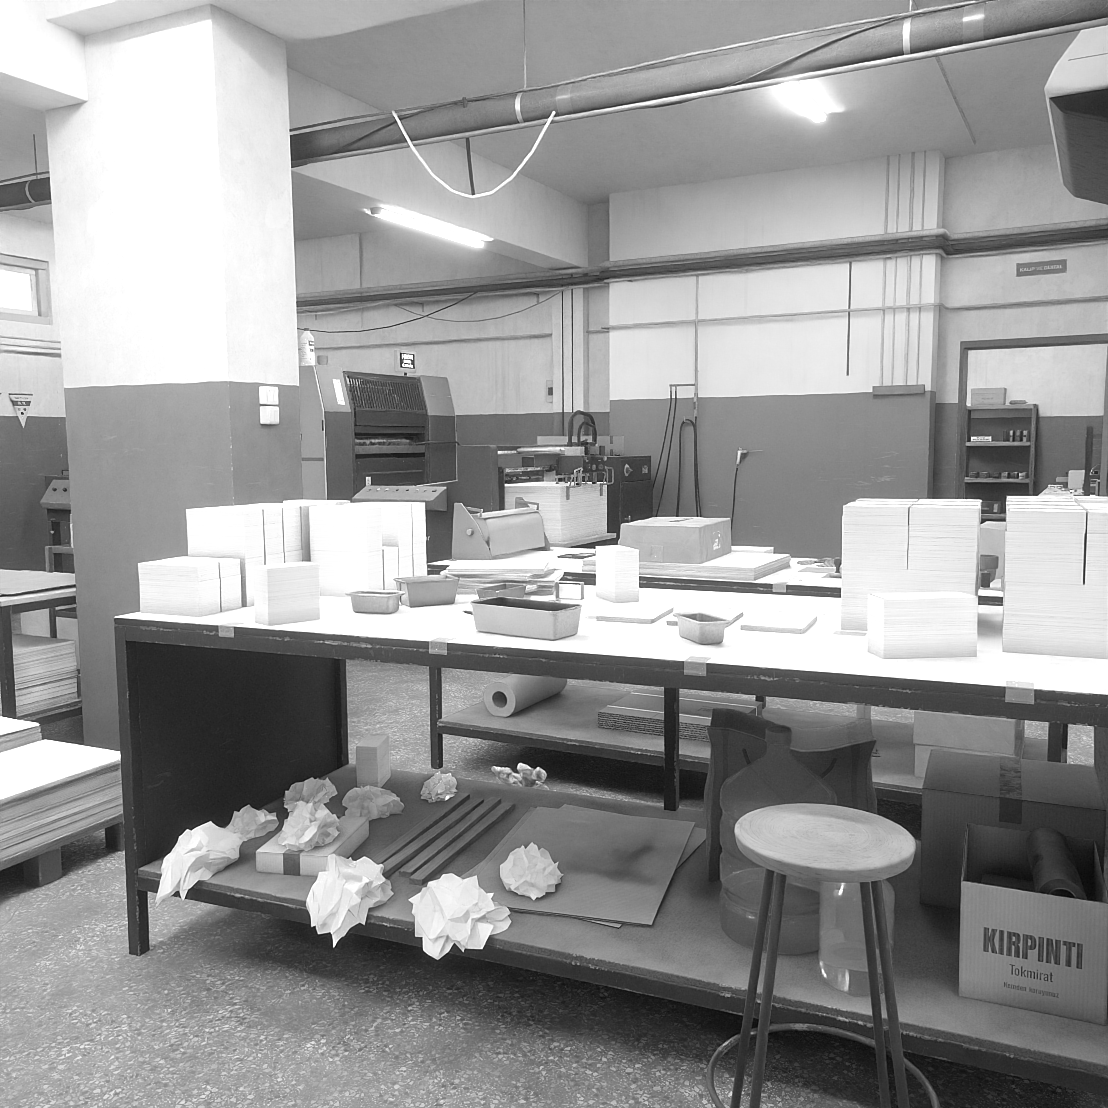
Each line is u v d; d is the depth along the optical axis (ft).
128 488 14.505
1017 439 39.709
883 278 23.407
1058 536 7.265
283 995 8.884
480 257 29.143
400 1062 7.913
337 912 8.547
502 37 16.210
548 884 8.775
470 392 29.718
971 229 23.305
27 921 10.342
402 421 25.005
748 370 25.090
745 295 24.952
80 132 14.244
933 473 24.151
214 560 9.612
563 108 13.204
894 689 6.721
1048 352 40.006
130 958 9.564
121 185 13.993
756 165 23.789
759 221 24.632
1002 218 23.002
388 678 20.723
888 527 8.189
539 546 16.133
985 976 7.159
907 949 7.903
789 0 14.987
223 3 12.991
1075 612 7.274
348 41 16.349
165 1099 7.524
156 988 9.034
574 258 26.931
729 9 15.261
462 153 22.134
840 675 6.846
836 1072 7.762
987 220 23.142
